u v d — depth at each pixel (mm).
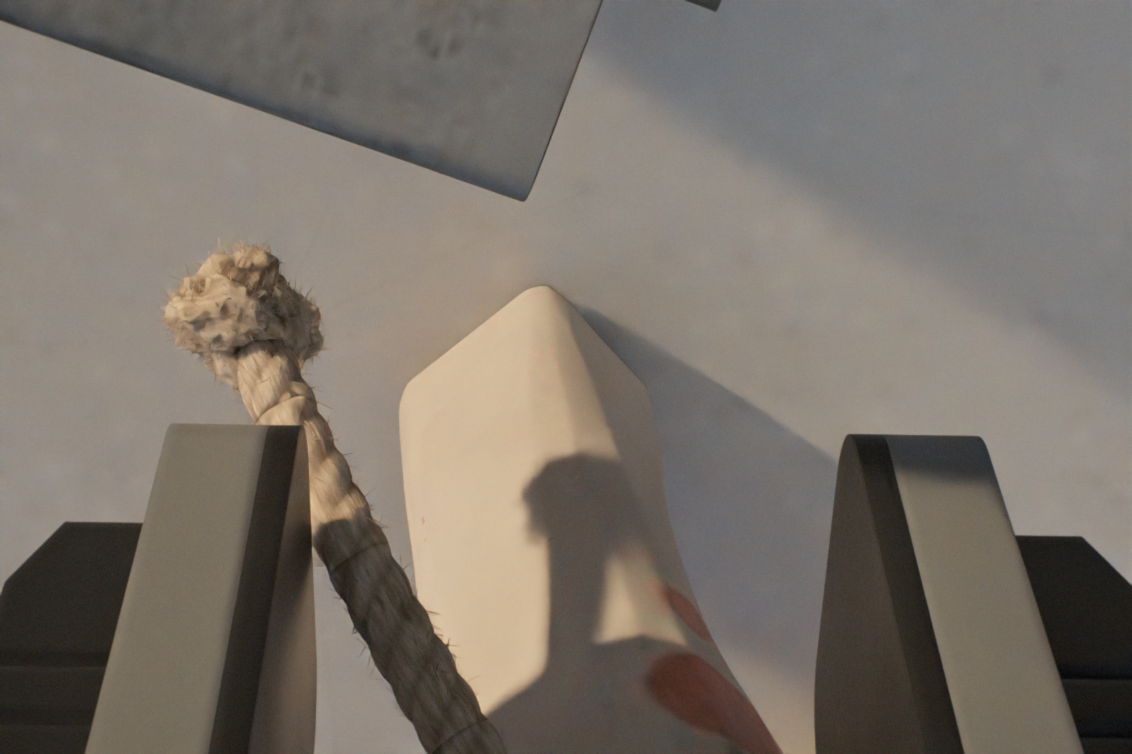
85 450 165
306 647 118
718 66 153
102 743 91
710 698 121
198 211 158
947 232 158
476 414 150
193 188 157
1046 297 160
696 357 162
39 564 108
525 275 160
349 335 162
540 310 155
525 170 96
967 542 105
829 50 153
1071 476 166
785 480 166
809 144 155
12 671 101
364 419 164
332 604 171
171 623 98
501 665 130
